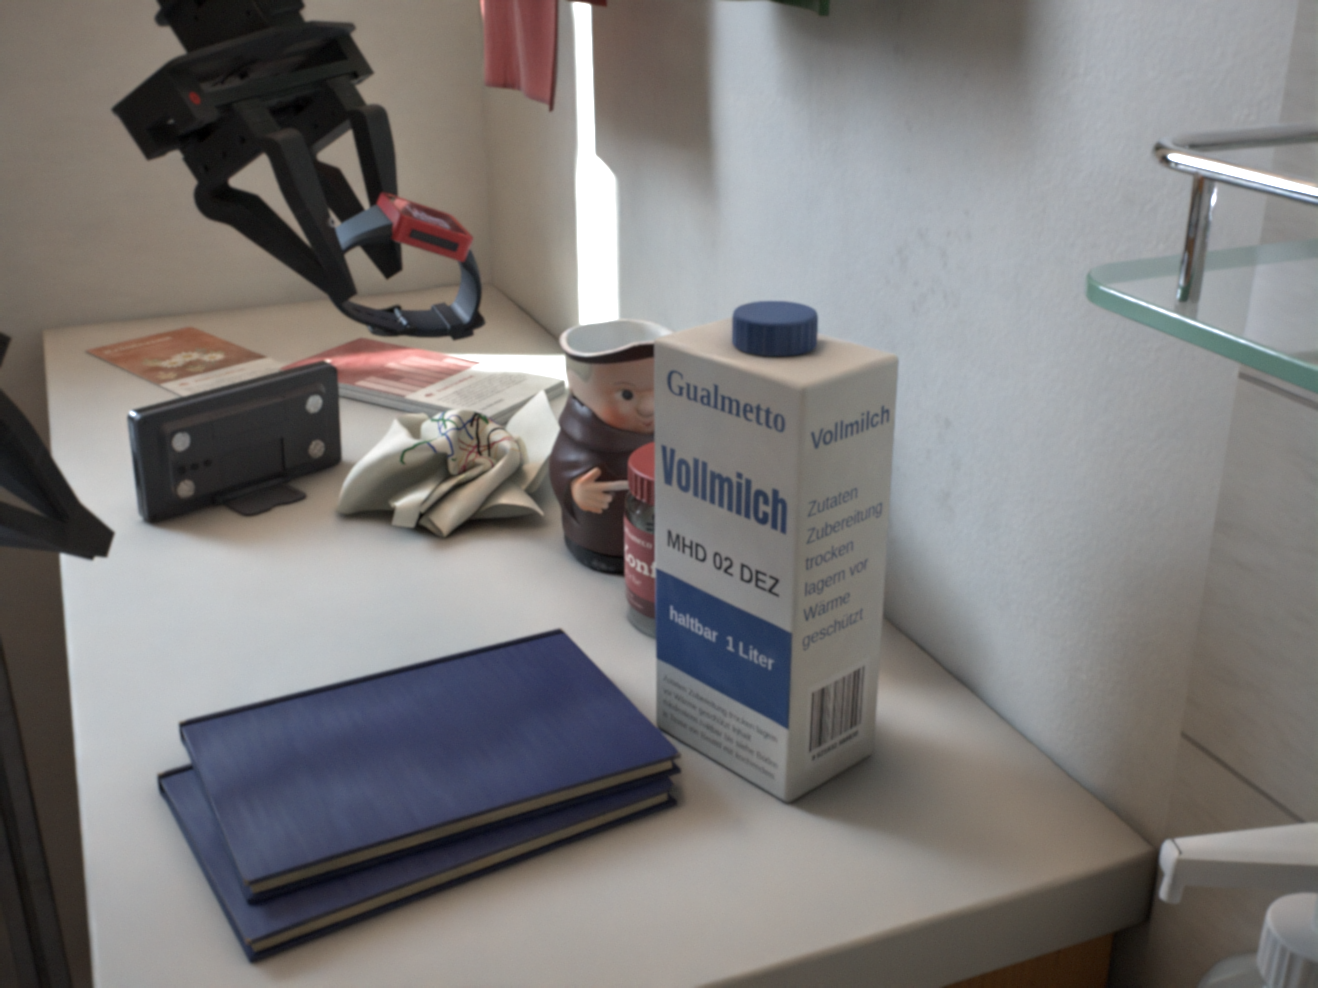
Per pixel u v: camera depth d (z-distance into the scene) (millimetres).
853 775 660
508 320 1327
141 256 1319
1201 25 521
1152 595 593
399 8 1328
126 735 690
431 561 864
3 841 1226
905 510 768
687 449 623
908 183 716
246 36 613
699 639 652
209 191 632
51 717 1445
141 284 1328
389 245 693
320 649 767
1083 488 625
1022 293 644
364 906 570
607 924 566
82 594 825
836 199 785
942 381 715
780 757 632
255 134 612
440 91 1370
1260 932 553
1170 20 535
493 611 806
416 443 894
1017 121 628
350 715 666
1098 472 614
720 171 917
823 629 615
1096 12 571
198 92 594
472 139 1398
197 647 769
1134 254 572
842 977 561
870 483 608
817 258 815
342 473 990
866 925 566
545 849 607
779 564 599
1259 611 528
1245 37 503
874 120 737
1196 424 554
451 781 618
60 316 1311
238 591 828
